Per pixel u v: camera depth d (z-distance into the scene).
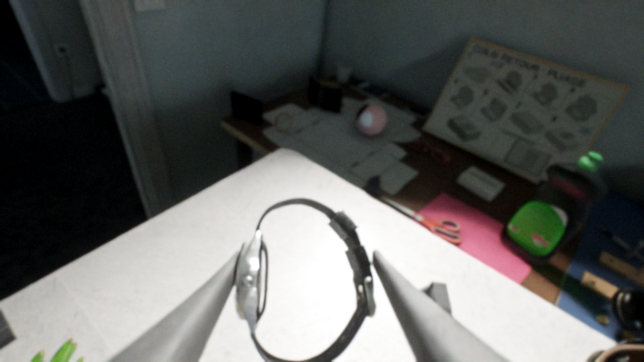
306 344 0.455
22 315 0.445
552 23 0.971
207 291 0.124
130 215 1.742
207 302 0.117
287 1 1.271
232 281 0.148
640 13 0.849
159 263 0.524
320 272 0.542
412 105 1.320
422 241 0.614
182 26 1.019
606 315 0.694
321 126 1.128
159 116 1.107
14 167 1.917
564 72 0.966
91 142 2.156
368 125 1.066
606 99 0.919
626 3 0.858
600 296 0.729
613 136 0.991
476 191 0.944
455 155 1.085
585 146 0.945
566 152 0.968
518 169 1.031
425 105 1.338
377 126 1.071
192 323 0.103
